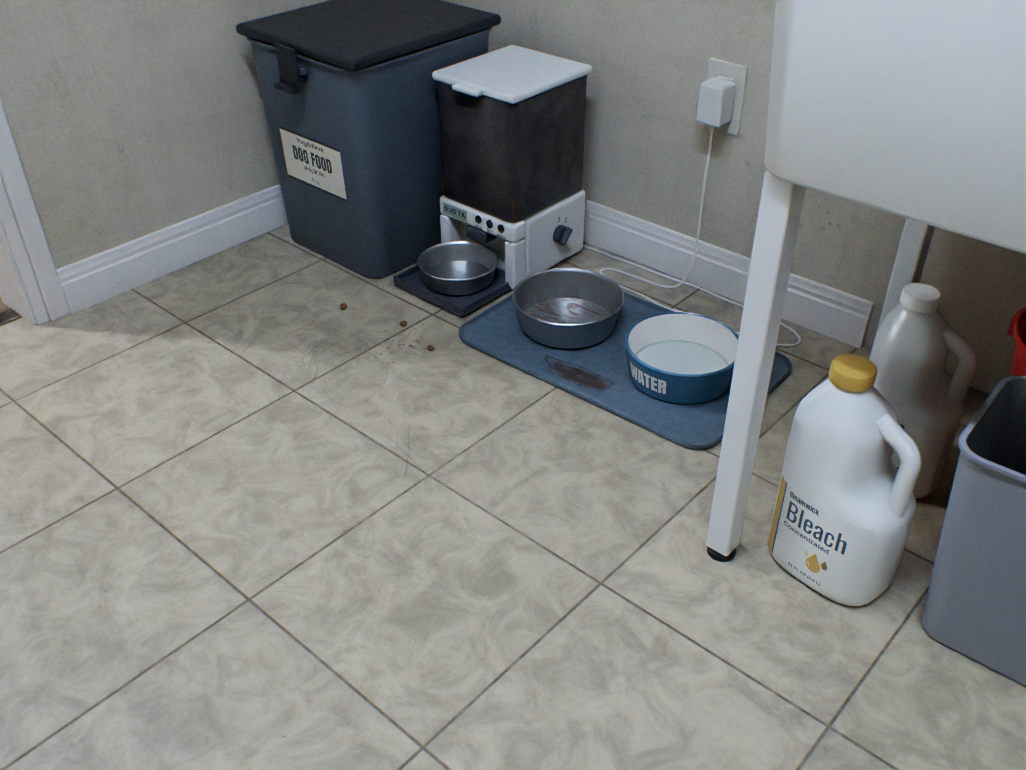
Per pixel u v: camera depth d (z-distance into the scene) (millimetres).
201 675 1088
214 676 1087
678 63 1621
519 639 1127
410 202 1776
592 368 1565
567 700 1059
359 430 1444
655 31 1624
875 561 1109
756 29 1501
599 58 1726
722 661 1100
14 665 1101
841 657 1104
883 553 1106
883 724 1034
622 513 1297
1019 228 781
